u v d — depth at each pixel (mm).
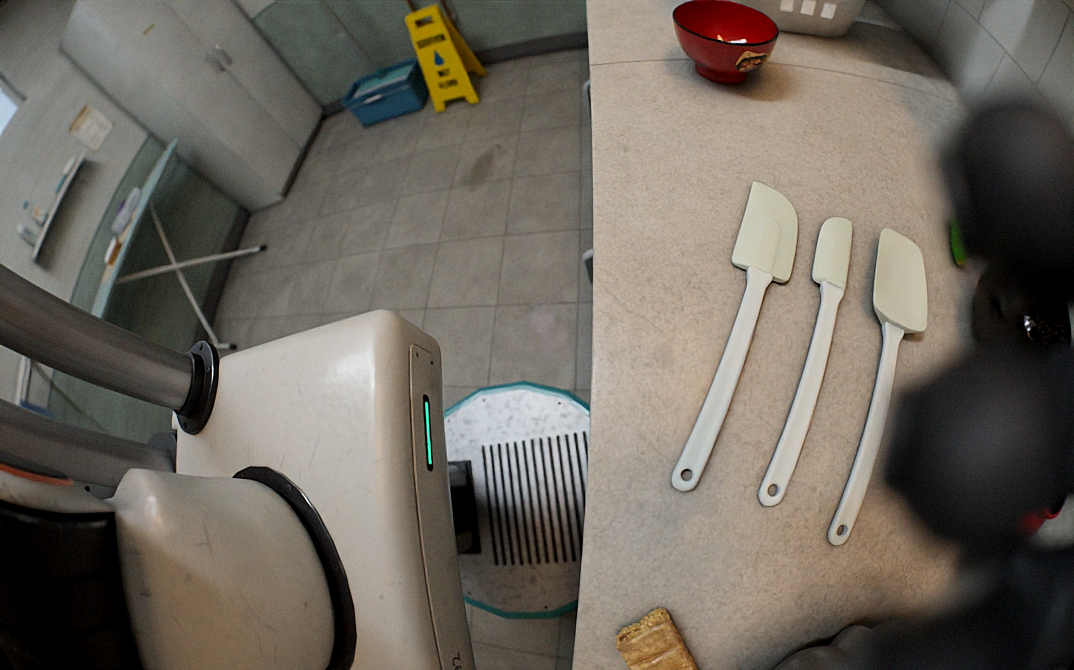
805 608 169
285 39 1594
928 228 226
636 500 230
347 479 187
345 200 1835
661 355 259
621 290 283
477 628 981
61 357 109
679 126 327
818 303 240
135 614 62
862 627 121
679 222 291
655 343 263
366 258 1626
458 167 1679
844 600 160
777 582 183
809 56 328
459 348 1345
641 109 345
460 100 1895
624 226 302
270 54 1627
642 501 229
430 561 188
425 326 1413
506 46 1849
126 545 76
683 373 251
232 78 1407
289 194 2060
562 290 1324
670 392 249
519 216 1483
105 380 150
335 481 188
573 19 1656
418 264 1528
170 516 102
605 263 294
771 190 274
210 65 1226
